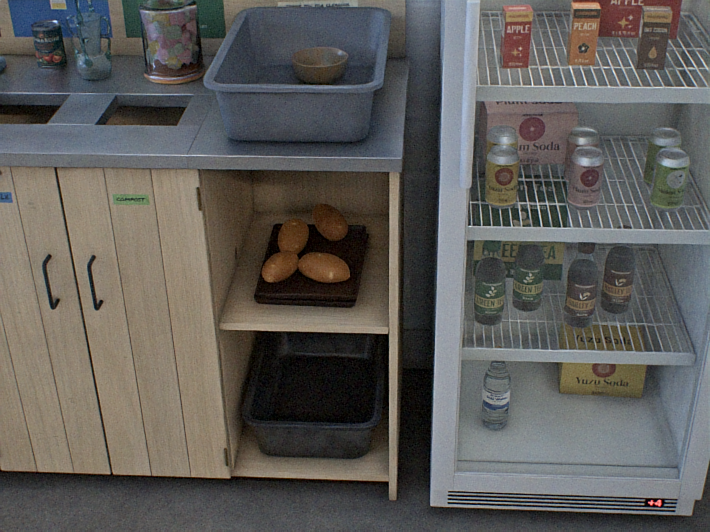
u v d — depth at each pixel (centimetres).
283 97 193.8
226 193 227.3
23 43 245.2
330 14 232.0
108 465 242.2
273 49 236.1
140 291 215.9
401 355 270.2
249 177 256.8
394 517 239.9
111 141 202.4
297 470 242.8
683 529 235.3
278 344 278.4
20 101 226.8
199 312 217.7
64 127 208.7
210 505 244.1
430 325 282.2
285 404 263.5
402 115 211.5
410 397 278.2
